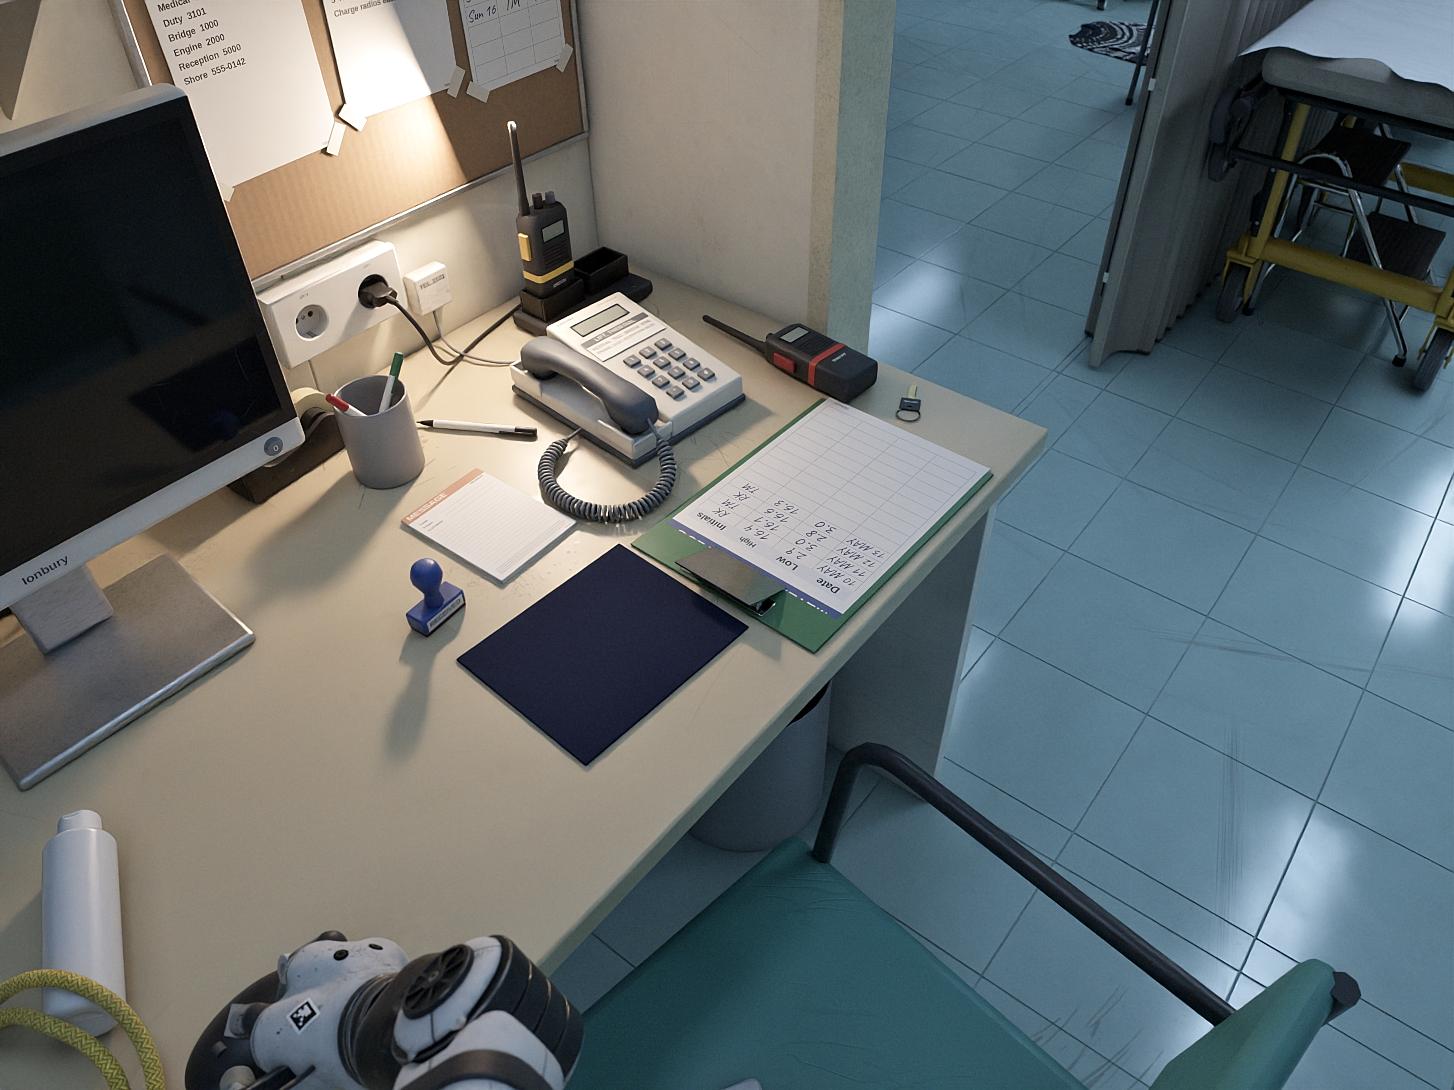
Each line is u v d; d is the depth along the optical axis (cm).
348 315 115.1
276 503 108.0
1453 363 260.6
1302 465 230.0
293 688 89.6
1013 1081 92.8
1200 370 258.3
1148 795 167.6
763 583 97.4
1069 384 254.0
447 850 78.0
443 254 126.8
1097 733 176.9
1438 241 264.6
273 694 89.2
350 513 106.7
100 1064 62.9
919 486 108.4
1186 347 266.1
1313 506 219.8
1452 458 231.7
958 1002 98.3
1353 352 264.3
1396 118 194.6
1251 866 157.7
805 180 118.8
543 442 115.1
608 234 145.6
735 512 105.7
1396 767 170.5
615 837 78.7
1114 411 245.6
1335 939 148.6
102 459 82.7
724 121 121.5
